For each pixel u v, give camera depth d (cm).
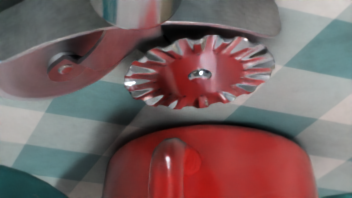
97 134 33.2
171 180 26.8
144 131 32.9
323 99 30.4
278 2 24.7
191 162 29.2
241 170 30.6
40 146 34.3
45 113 31.5
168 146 27.7
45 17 22.6
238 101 30.5
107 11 21.0
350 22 25.7
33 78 25.8
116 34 23.6
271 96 30.2
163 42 24.6
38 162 35.8
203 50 24.4
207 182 30.2
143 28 21.4
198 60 24.8
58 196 10.4
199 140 31.2
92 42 25.4
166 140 28.2
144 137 32.3
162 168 27.0
